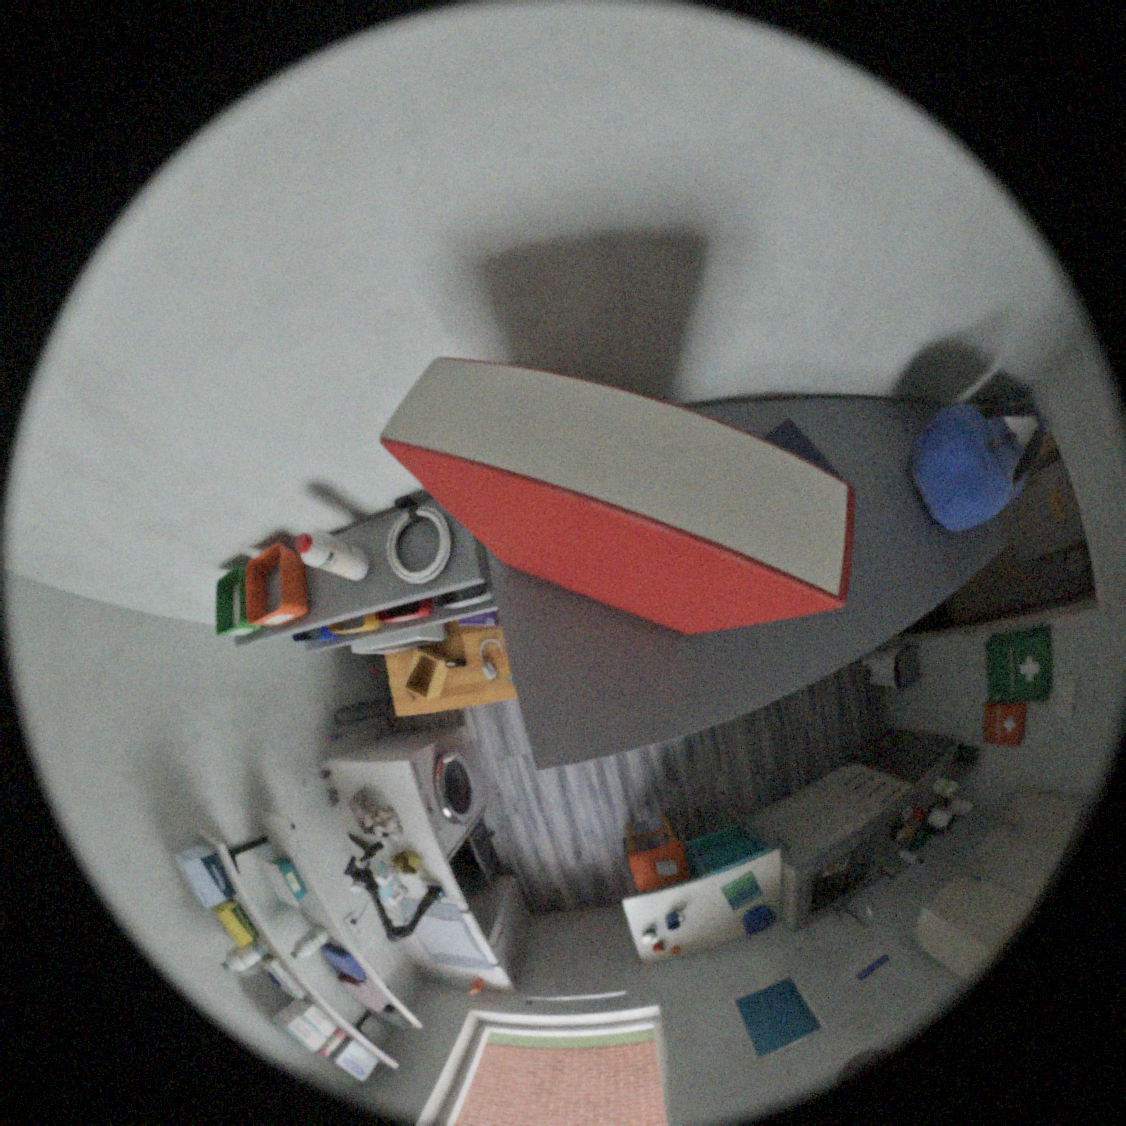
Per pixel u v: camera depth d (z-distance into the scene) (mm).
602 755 407
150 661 467
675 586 225
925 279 166
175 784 383
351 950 538
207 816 456
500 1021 608
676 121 82
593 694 427
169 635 594
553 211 181
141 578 355
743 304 310
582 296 289
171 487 252
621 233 213
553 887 1774
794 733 1929
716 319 338
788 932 847
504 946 1123
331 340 236
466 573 560
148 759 308
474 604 854
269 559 540
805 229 176
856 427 496
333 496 502
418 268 204
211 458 271
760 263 241
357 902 920
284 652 1286
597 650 440
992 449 224
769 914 948
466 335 305
